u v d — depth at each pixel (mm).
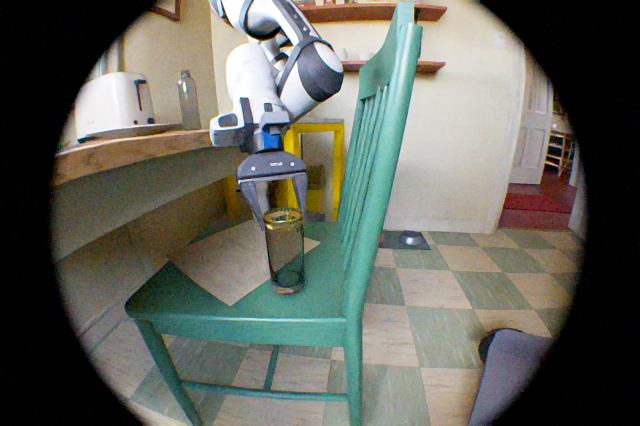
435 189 1602
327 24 1321
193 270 495
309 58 369
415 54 231
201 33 1324
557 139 4271
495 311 938
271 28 463
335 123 973
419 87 1381
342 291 432
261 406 627
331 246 590
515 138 1376
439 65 1159
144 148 277
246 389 486
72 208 219
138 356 751
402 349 804
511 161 1432
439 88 1363
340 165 1085
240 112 363
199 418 557
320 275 478
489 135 1412
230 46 1445
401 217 1707
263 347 824
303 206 405
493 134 1405
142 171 319
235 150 591
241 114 363
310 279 466
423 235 1640
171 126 437
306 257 543
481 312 941
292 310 389
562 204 2217
